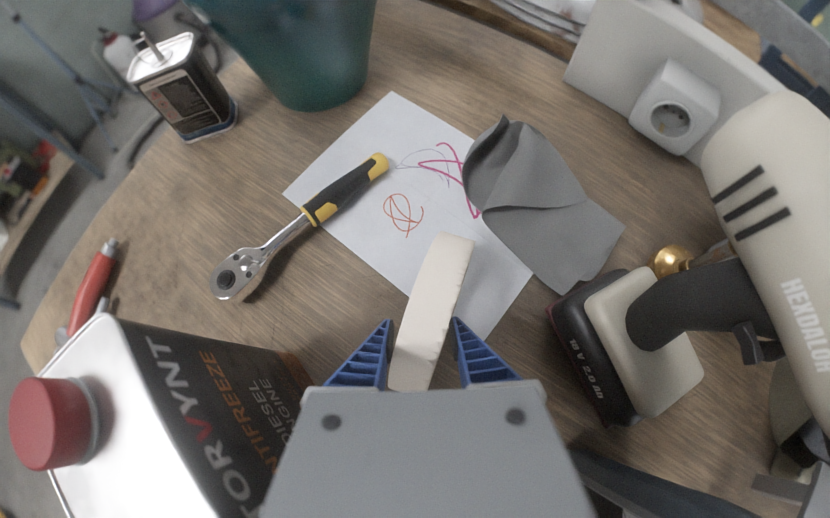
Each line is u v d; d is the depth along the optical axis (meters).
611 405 0.232
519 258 0.300
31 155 1.217
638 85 0.302
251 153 0.339
